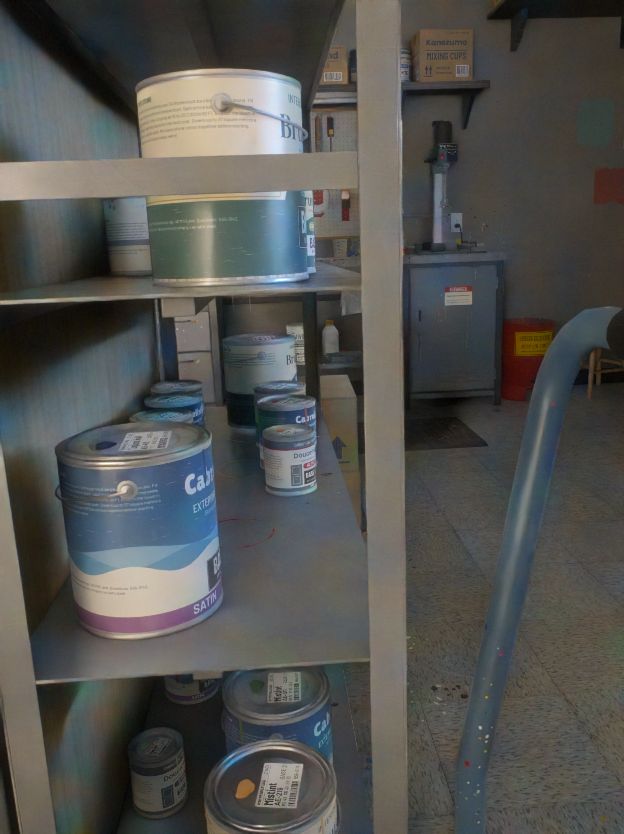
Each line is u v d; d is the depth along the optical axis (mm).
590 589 1987
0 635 669
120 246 1101
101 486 716
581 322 445
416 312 3910
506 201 4426
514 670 1629
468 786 565
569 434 3543
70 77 1103
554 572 2095
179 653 724
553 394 496
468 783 564
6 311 735
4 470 635
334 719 1329
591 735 1408
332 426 1978
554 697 1528
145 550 732
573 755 1355
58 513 934
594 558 2176
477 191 4402
